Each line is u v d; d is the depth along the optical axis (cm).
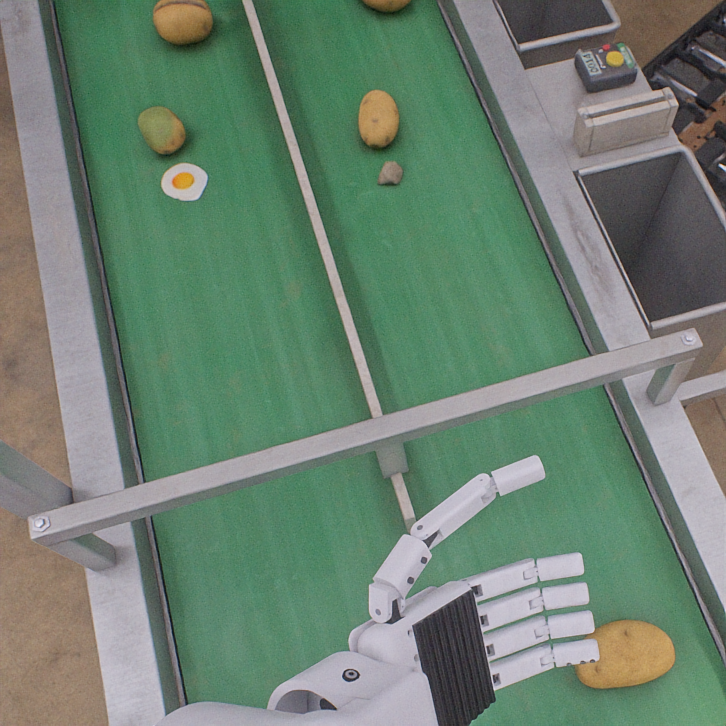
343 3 114.8
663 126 100.0
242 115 106.4
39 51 103.0
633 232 113.9
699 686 80.3
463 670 41.7
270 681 79.2
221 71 109.3
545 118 101.2
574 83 105.2
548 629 47.3
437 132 106.3
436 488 87.4
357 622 81.7
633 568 84.6
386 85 109.2
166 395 90.7
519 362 93.6
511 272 98.3
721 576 79.4
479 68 105.8
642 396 86.7
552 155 99.0
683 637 82.1
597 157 100.6
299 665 79.9
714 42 210.2
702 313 90.4
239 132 105.3
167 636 81.2
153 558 84.2
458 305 96.3
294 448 69.7
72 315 88.5
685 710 79.3
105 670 74.3
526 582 46.2
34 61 102.3
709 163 194.6
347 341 94.0
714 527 81.3
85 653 160.6
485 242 99.8
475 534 85.5
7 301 190.7
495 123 106.2
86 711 156.4
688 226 103.6
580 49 103.4
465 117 107.4
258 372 92.1
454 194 102.5
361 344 93.9
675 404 86.5
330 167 103.6
